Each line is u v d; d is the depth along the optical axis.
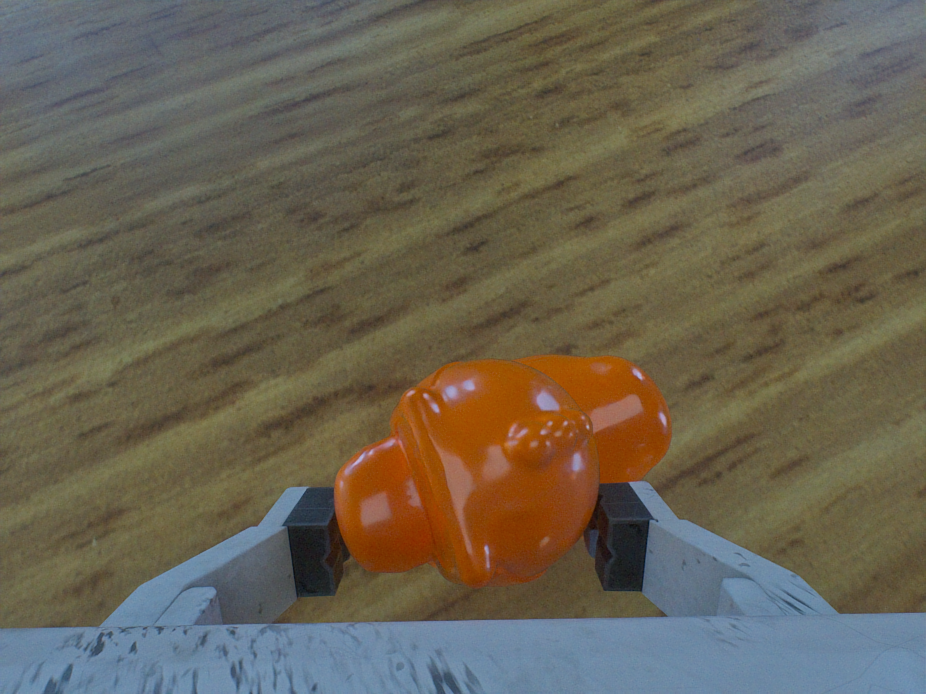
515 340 0.176
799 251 0.191
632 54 0.228
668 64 0.226
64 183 0.196
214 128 0.208
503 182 0.201
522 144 0.208
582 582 0.148
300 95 0.215
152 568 0.147
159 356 0.171
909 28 0.238
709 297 0.183
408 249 0.188
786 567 0.151
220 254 0.186
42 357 0.170
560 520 0.076
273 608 0.082
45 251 0.185
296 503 0.091
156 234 0.189
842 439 0.165
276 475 0.157
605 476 0.120
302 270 0.184
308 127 0.209
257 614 0.079
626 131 0.212
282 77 0.219
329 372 0.170
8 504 0.153
